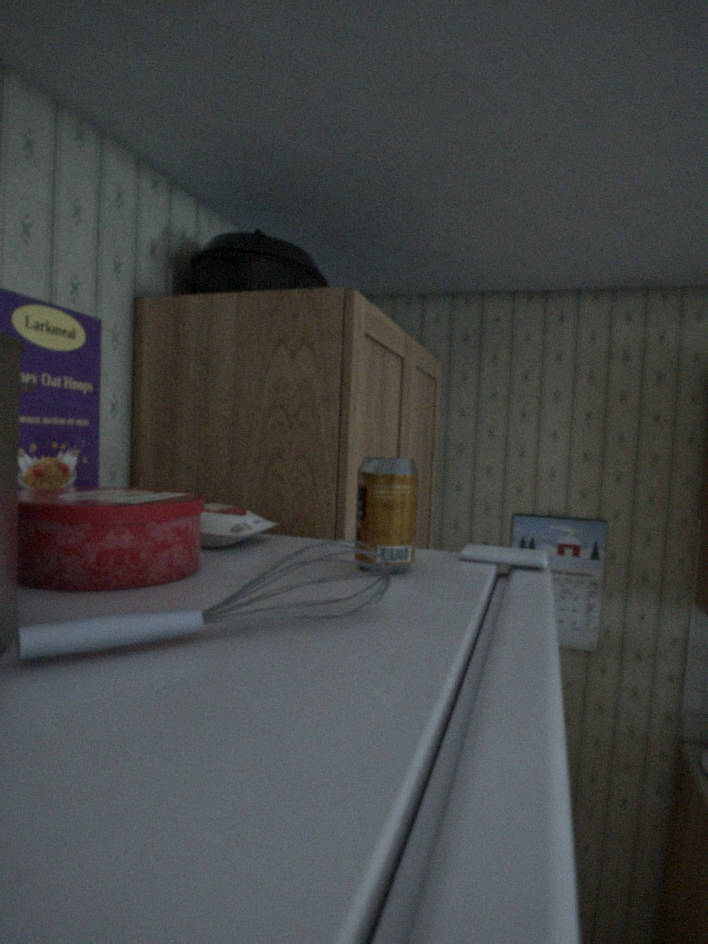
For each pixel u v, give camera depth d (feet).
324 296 3.300
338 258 5.581
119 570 1.667
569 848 0.694
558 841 0.692
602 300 6.189
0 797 0.699
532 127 3.107
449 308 6.698
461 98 2.874
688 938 5.179
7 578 1.157
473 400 6.668
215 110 3.068
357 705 1.007
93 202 3.306
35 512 1.620
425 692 1.071
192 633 1.272
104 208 3.393
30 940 0.498
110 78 2.793
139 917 0.533
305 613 1.534
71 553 1.628
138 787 0.740
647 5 2.165
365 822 0.691
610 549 6.293
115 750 0.825
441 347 6.750
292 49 2.548
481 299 6.582
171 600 1.599
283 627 1.412
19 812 0.674
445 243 5.032
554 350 6.368
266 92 2.889
